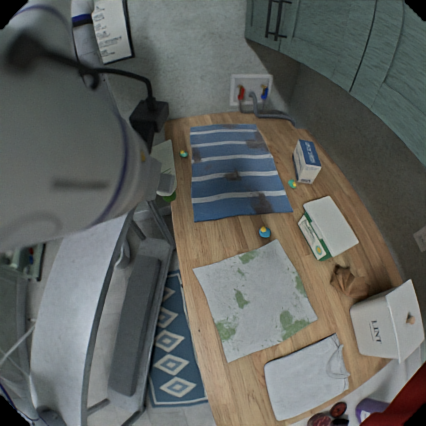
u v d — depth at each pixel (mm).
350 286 495
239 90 925
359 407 311
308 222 572
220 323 478
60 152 51
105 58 610
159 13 517
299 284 535
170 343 1226
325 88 746
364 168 669
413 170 427
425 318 357
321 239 522
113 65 665
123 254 1358
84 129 63
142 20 524
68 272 602
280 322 476
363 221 661
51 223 62
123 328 1065
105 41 540
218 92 950
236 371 406
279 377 381
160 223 1204
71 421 258
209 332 468
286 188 746
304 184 760
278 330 464
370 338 359
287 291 526
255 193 725
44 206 52
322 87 764
